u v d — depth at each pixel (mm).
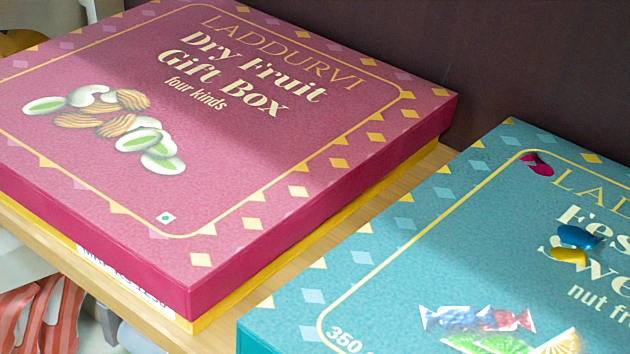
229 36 505
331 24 518
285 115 435
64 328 945
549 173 406
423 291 333
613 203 390
